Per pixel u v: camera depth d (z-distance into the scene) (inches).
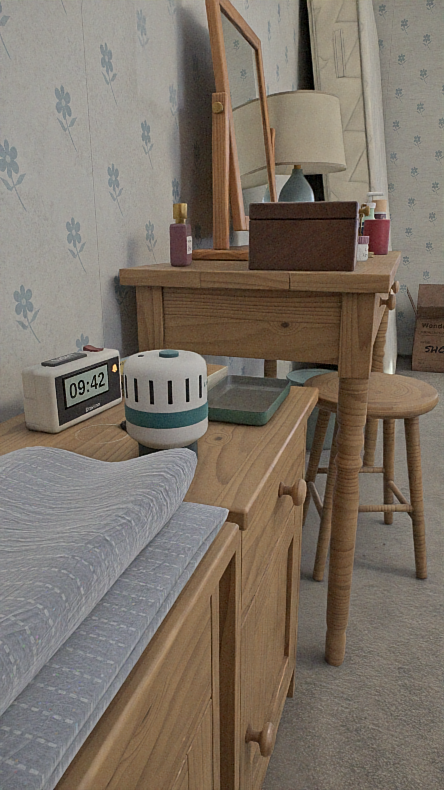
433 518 61.79
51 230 30.36
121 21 35.28
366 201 85.16
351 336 33.28
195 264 40.62
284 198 63.06
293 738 35.06
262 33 65.31
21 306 28.55
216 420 26.48
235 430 25.47
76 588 9.82
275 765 33.29
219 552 15.83
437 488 68.97
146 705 11.35
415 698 38.03
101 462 16.97
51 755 8.34
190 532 14.50
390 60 126.46
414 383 51.84
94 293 35.15
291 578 32.68
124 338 39.51
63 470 16.12
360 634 44.07
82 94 31.97
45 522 12.95
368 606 47.36
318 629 44.64
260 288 33.50
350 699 37.97
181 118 45.46
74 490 14.79
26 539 12.01
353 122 82.67
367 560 53.96
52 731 8.74
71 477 15.74
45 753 8.37
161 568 12.97
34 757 8.30
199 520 15.22
